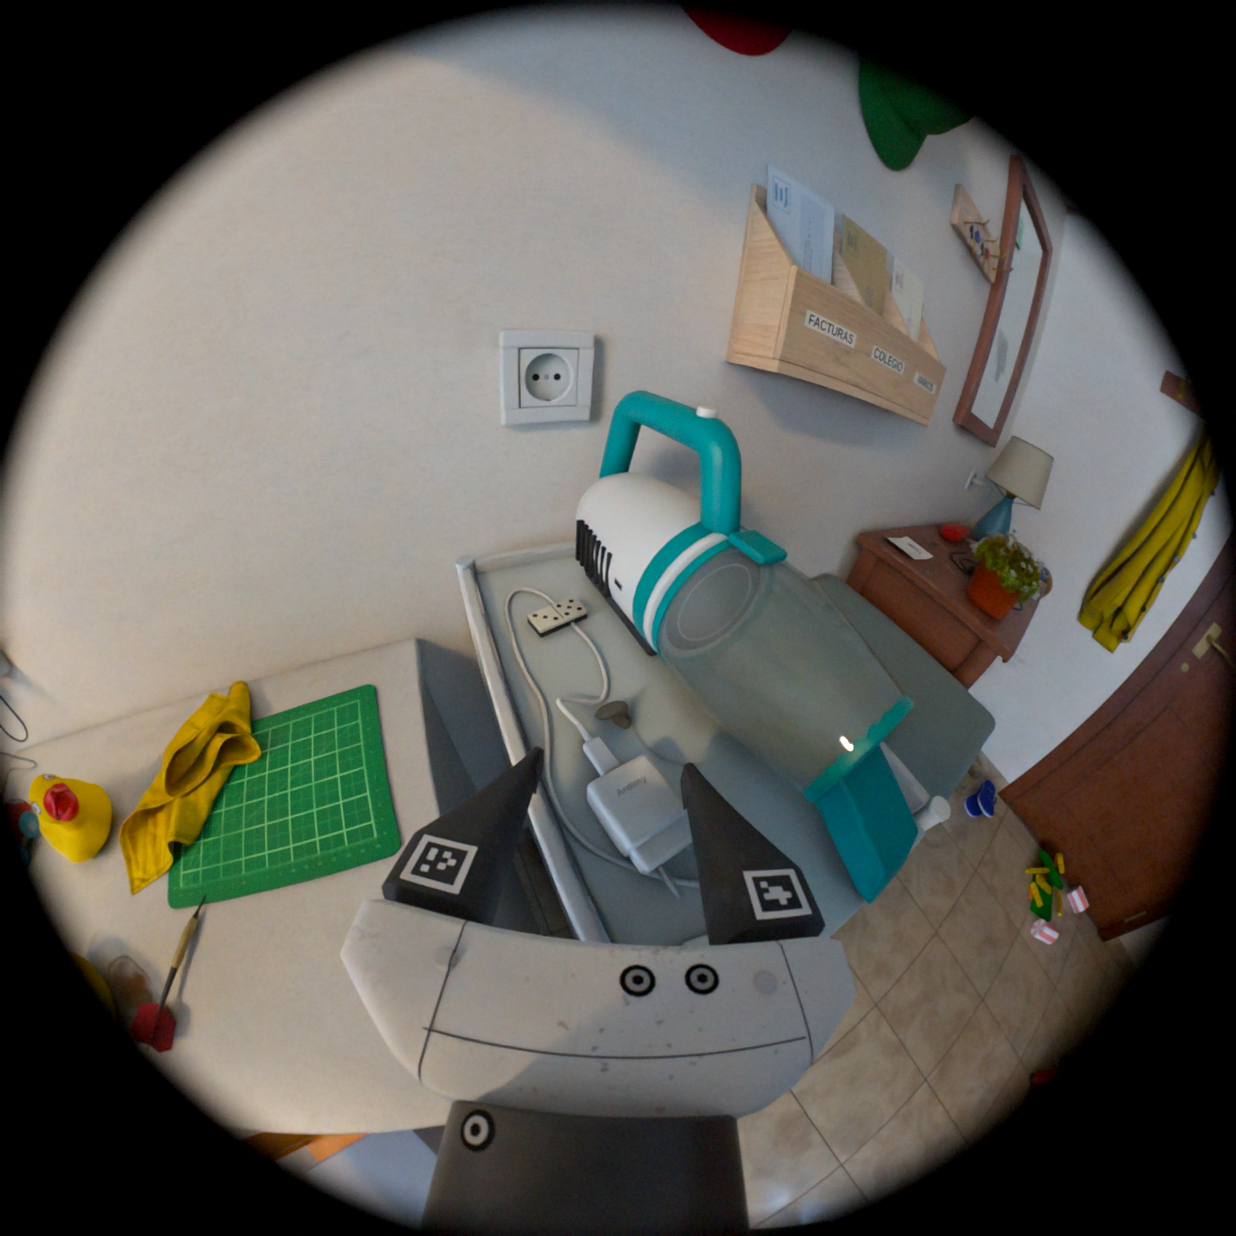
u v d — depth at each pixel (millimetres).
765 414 383
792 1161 251
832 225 220
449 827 103
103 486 119
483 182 141
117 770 171
